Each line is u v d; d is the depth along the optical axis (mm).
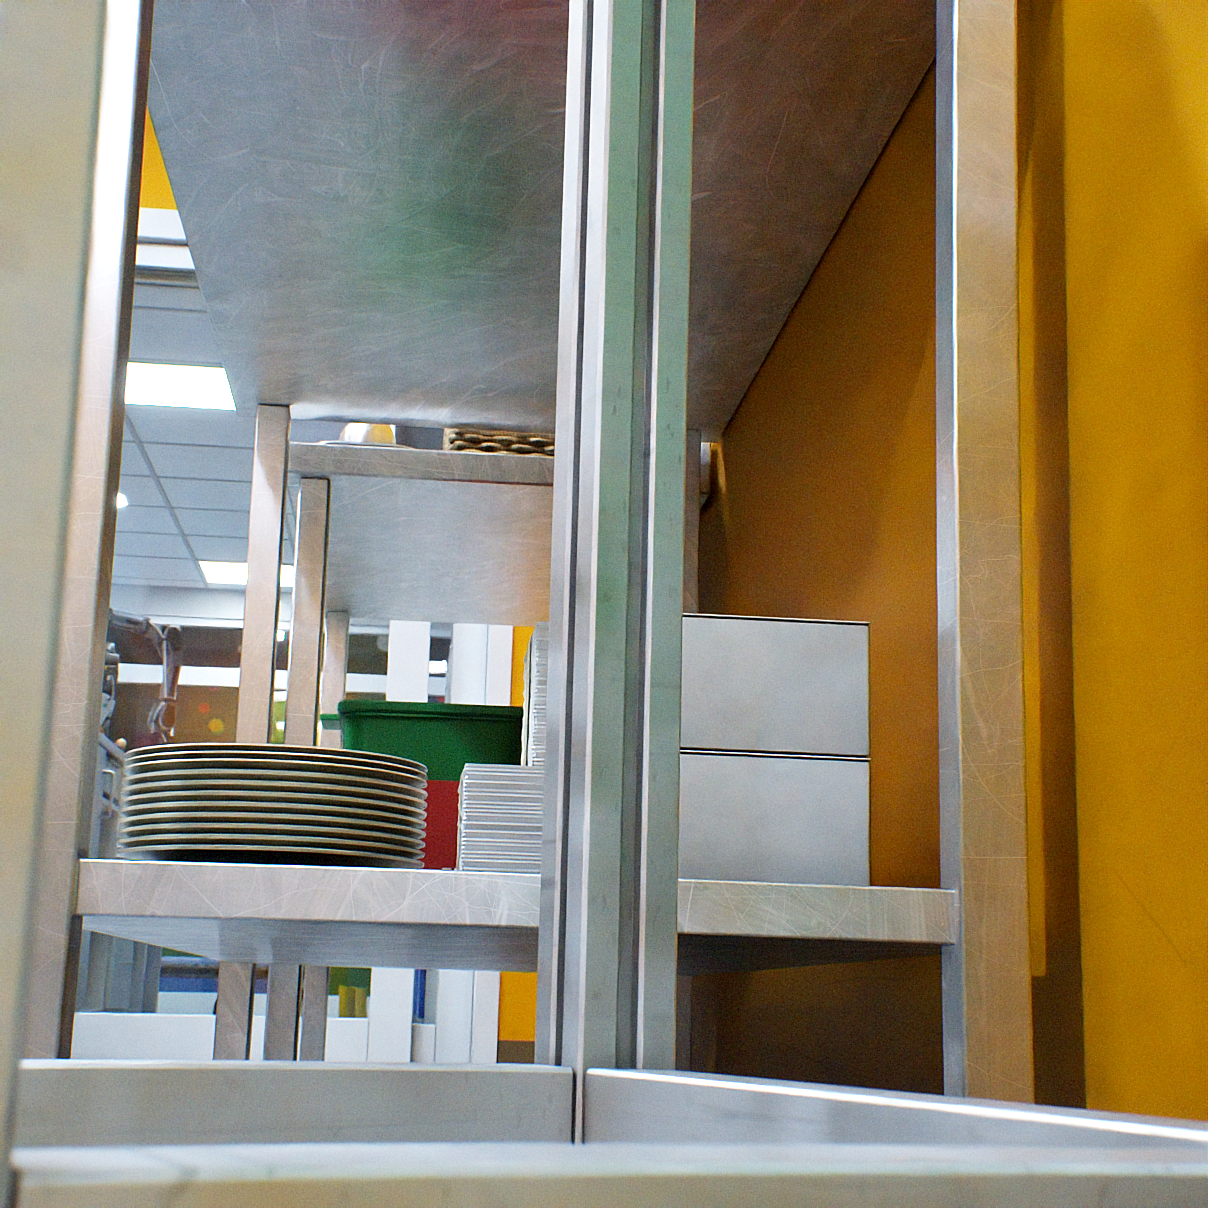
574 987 699
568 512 752
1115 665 1047
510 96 1559
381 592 3159
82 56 260
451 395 2325
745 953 1355
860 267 1720
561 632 744
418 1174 257
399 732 2487
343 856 1133
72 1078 614
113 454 1078
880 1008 1526
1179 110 999
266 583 2340
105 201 1095
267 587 2340
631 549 741
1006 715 1085
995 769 1078
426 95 1563
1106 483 1074
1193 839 936
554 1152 286
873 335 1655
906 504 1513
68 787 1030
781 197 1736
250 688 2314
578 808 712
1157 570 995
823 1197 283
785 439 2039
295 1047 2336
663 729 726
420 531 2741
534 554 2860
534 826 1570
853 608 1681
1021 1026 1052
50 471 249
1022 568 1215
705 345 2124
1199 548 943
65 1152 265
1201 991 920
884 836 1536
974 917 1061
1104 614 1068
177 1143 625
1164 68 1023
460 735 2494
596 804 708
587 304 756
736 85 1530
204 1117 630
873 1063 1542
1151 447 1011
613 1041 696
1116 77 1094
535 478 2480
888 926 1066
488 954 1601
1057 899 1124
